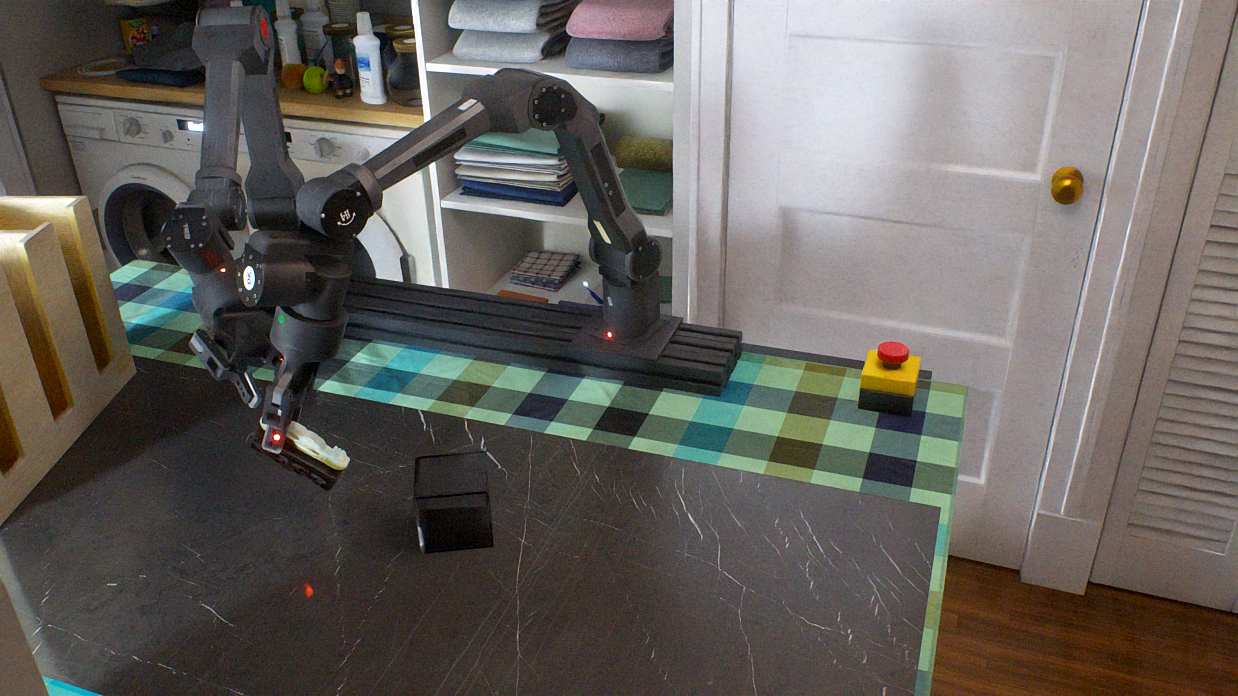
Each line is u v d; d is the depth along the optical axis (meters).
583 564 1.128
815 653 1.007
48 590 1.113
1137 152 1.871
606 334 1.469
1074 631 2.237
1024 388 2.180
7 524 1.213
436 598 1.088
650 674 0.990
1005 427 2.238
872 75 2.011
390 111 2.595
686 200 2.273
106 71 3.006
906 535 1.154
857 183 2.111
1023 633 2.236
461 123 1.142
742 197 2.220
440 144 1.133
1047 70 1.890
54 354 1.322
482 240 2.857
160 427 1.384
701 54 2.092
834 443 1.312
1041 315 2.094
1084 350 2.077
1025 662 2.165
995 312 2.139
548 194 2.549
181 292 1.740
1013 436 2.240
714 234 2.267
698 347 1.461
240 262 1.070
